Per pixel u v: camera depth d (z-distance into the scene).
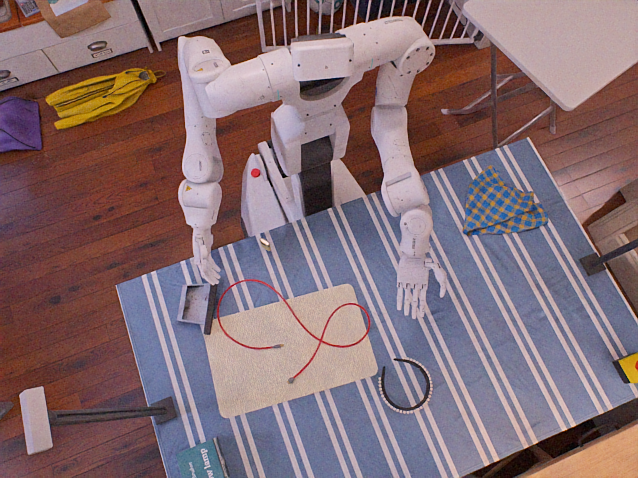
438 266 1.215
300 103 1.129
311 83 1.101
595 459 1.387
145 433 2.092
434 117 2.617
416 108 2.633
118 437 2.086
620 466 1.382
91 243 2.361
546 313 1.467
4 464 2.045
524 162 1.628
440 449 1.341
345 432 1.351
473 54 2.753
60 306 2.261
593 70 1.825
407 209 1.172
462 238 1.539
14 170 2.478
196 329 1.435
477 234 1.535
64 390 2.143
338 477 1.315
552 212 1.572
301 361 1.406
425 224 1.147
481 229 1.540
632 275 2.242
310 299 1.465
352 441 1.344
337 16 2.823
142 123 2.577
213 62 1.058
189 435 1.342
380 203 1.573
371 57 1.064
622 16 1.909
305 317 1.447
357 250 1.521
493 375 1.406
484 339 1.439
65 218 2.400
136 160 2.507
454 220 1.558
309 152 1.455
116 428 2.097
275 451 1.333
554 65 1.829
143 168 2.493
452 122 2.609
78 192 2.445
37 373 2.164
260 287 1.478
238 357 1.407
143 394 2.143
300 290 1.477
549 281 1.499
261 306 1.455
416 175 1.145
